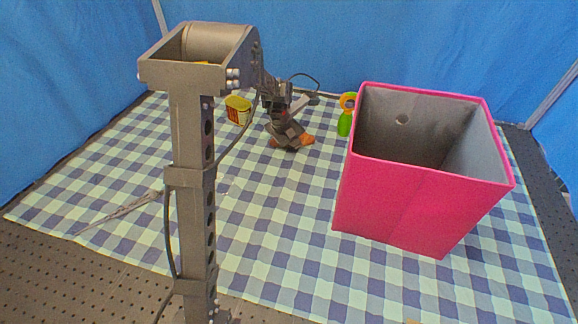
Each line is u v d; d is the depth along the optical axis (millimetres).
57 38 769
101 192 765
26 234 673
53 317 546
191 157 268
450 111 653
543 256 645
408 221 571
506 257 642
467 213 502
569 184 790
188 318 346
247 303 567
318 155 877
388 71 1006
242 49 274
